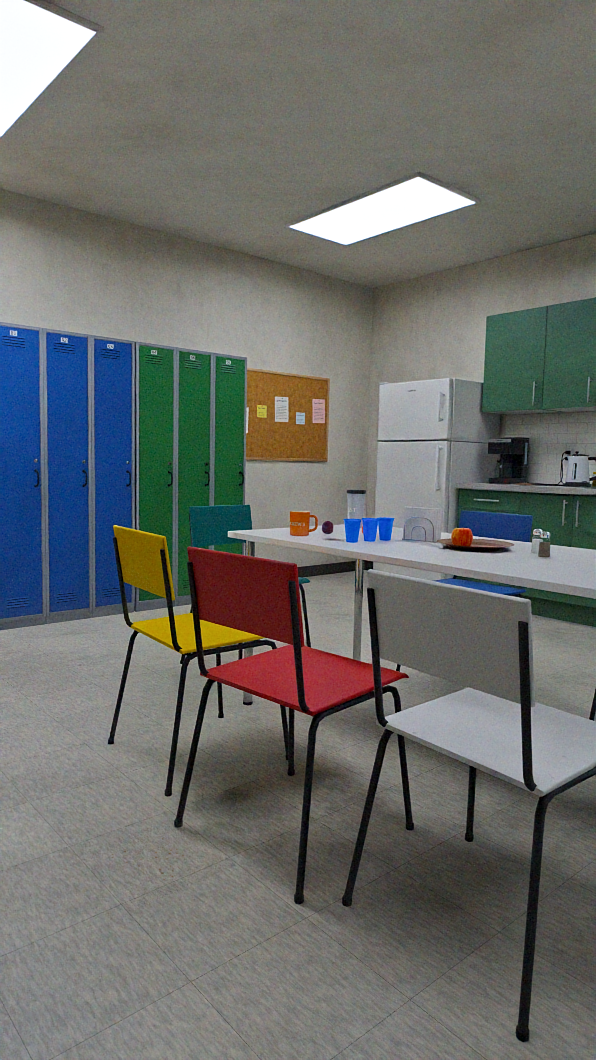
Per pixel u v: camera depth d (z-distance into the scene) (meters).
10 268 4.325
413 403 5.230
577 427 4.978
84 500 4.305
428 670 1.408
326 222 4.667
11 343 3.938
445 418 5.008
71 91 3.104
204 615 1.834
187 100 3.161
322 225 4.728
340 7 2.493
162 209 4.545
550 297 5.094
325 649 3.789
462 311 5.692
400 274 5.971
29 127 3.452
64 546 4.246
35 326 4.456
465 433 5.148
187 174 3.980
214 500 4.943
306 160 3.762
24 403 4.015
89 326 4.691
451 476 5.081
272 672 1.898
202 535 3.453
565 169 3.802
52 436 4.139
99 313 4.729
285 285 5.762
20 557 4.076
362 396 6.472
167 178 4.043
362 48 2.736
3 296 4.312
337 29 2.620
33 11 2.520
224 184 4.113
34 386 4.044
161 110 3.257
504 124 3.318
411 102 3.136
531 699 1.221
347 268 5.823
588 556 2.277
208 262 5.258
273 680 1.833
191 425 4.764
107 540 4.429
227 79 2.980
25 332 3.984
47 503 4.154
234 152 3.684
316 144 3.571
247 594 1.689
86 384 4.249
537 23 2.557
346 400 6.340
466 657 1.320
